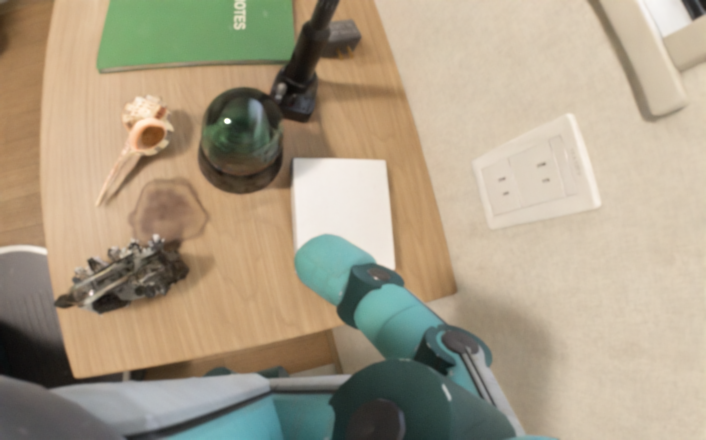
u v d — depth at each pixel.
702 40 0.115
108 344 0.288
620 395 0.210
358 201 0.348
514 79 0.259
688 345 0.160
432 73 0.358
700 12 0.181
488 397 0.068
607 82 0.185
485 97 0.296
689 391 0.157
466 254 0.374
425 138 0.401
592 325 0.234
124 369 0.290
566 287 0.255
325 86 0.383
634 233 0.192
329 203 0.340
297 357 1.052
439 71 0.346
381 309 0.099
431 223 0.398
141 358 0.296
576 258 0.242
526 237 0.288
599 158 0.207
